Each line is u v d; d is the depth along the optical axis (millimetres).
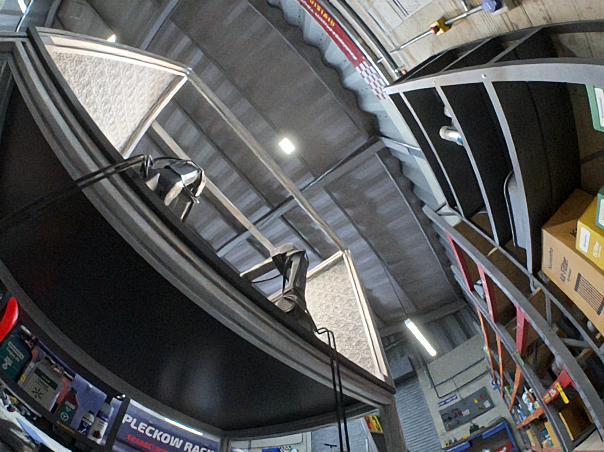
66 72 340
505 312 1779
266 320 385
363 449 3992
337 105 3617
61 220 313
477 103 648
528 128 449
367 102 2936
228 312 338
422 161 2446
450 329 5166
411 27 923
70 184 157
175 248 319
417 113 939
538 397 705
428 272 5244
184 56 3396
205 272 338
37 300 441
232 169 4630
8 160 242
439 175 1280
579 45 199
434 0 621
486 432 2249
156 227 304
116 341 477
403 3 797
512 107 429
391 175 3926
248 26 3000
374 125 3559
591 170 401
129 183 290
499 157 733
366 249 5196
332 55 2569
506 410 2528
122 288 382
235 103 3828
